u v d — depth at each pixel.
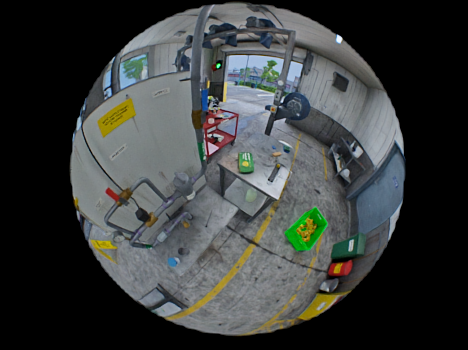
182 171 0.580
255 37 1.589
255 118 3.759
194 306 0.345
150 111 0.250
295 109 1.412
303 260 0.905
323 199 1.641
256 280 0.759
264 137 1.117
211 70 3.968
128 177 0.271
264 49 2.031
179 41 1.358
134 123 0.216
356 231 0.872
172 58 1.973
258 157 0.875
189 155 0.569
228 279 0.756
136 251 0.652
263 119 3.816
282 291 0.594
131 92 0.141
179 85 0.281
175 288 0.499
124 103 0.140
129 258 0.499
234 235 1.172
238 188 1.316
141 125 0.246
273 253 1.027
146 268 0.544
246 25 0.532
